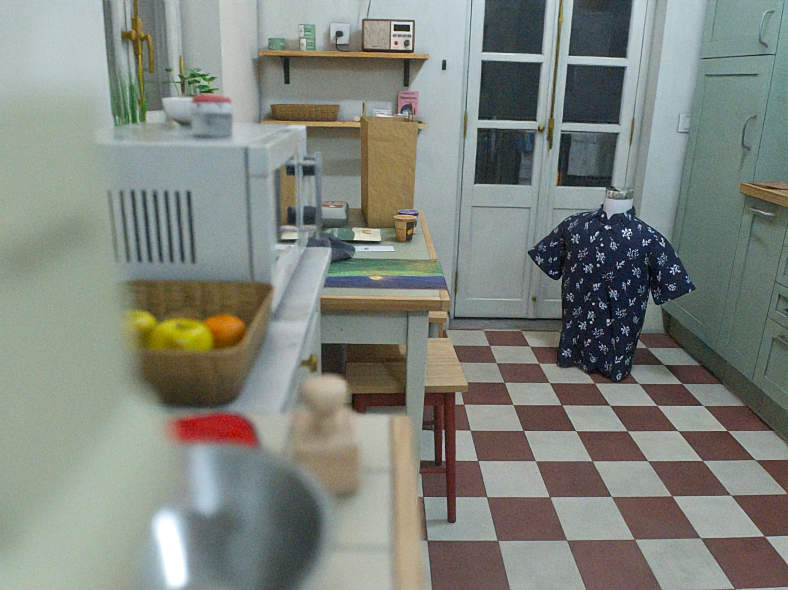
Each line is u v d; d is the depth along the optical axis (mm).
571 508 1910
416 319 1523
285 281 1046
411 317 1521
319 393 502
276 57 2864
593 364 2795
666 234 3167
